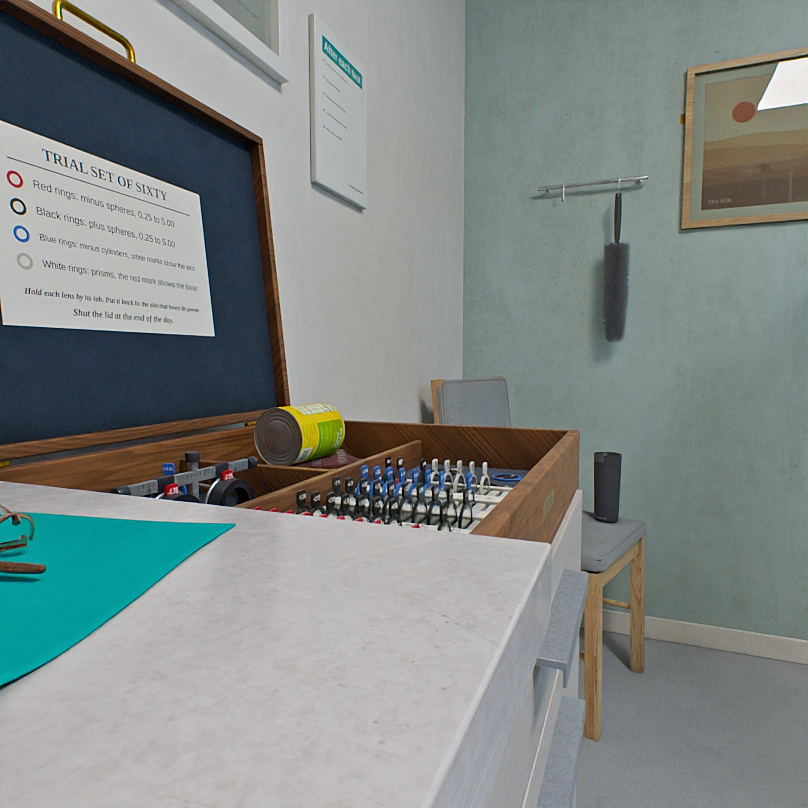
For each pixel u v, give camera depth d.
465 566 0.195
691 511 1.994
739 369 1.912
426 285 1.854
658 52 1.937
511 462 0.828
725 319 1.917
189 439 0.726
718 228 1.907
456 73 2.084
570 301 2.094
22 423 0.571
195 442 0.736
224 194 0.885
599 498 1.784
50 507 0.273
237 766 0.099
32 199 0.599
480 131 2.172
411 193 1.712
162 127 0.777
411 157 1.705
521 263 2.149
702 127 1.901
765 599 1.930
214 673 0.129
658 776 1.384
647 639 2.056
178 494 0.465
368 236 1.452
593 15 2.003
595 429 2.092
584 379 2.094
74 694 0.121
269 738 0.107
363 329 1.439
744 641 1.951
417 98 1.737
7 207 0.574
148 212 0.742
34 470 0.540
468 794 0.113
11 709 0.116
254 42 0.976
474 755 0.117
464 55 2.169
